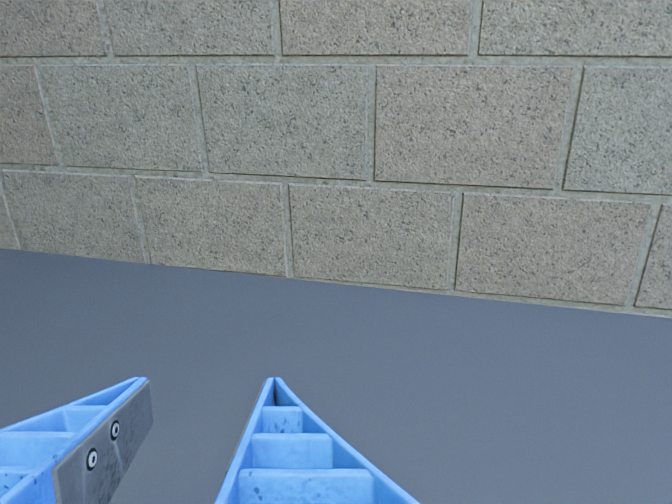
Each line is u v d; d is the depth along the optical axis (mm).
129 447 137
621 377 498
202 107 878
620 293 863
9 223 1077
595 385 488
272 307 626
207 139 902
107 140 945
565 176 801
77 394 491
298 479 97
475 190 844
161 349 554
